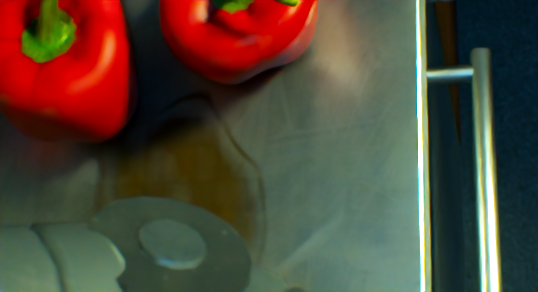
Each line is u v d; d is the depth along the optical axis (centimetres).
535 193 118.9
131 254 8.2
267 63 34.2
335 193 36.0
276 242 36.3
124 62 36.0
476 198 51.8
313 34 36.5
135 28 42.4
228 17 33.6
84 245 7.9
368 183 35.6
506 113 123.7
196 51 33.5
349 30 38.0
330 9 38.7
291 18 32.8
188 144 39.3
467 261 119.6
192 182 38.6
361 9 38.1
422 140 35.5
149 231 8.6
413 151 35.3
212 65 33.5
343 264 35.0
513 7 128.0
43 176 41.8
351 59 37.6
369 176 35.7
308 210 36.2
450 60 93.9
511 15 127.8
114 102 36.4
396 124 35.9
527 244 117.4
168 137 39.8
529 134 121.6
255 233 36.8
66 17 36.9
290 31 32.9
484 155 52.1
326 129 37.0
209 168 38.5
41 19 35.5
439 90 71.6
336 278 34.9
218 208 37.7
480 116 52.9
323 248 35.5
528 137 121.5
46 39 36.0
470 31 129.4
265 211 36.9
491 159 52.0
